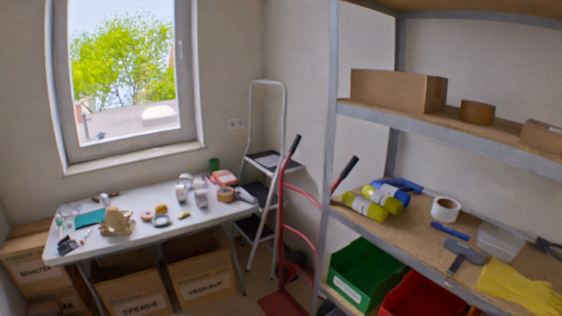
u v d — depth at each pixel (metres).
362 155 1.246
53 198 1.291
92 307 1.336
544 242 0.487
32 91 1.061
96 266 1.307
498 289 0.422
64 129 1.390
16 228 1.089
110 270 1.430
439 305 0.813
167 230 1.153
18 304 0.876
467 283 0.476
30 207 1.198
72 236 1.020
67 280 1.131
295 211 1.882
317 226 1.681
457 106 0.784
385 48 0.995
